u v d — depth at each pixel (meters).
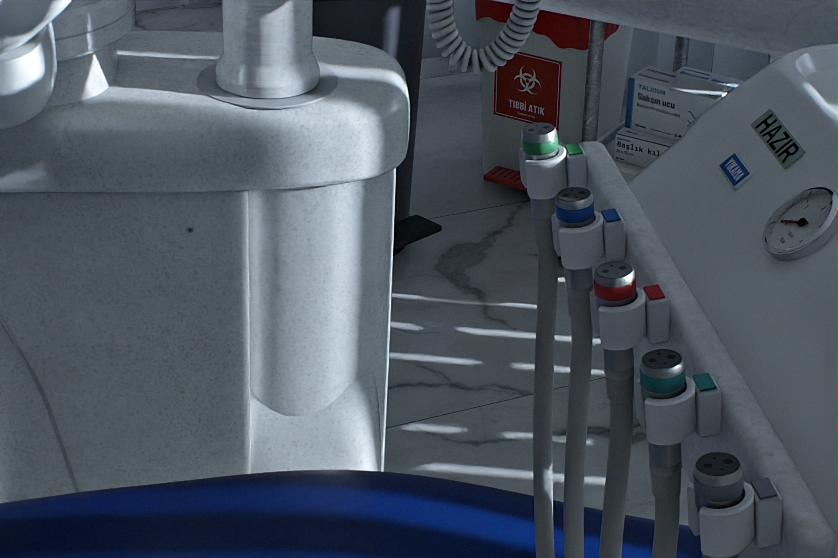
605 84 3.547
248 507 1.718
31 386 2.122
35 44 1.815
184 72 2.085
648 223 1.033
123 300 2.082
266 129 2.003
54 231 2.041
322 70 2.100
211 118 1.998
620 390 0.961
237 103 2.011
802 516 0.793
